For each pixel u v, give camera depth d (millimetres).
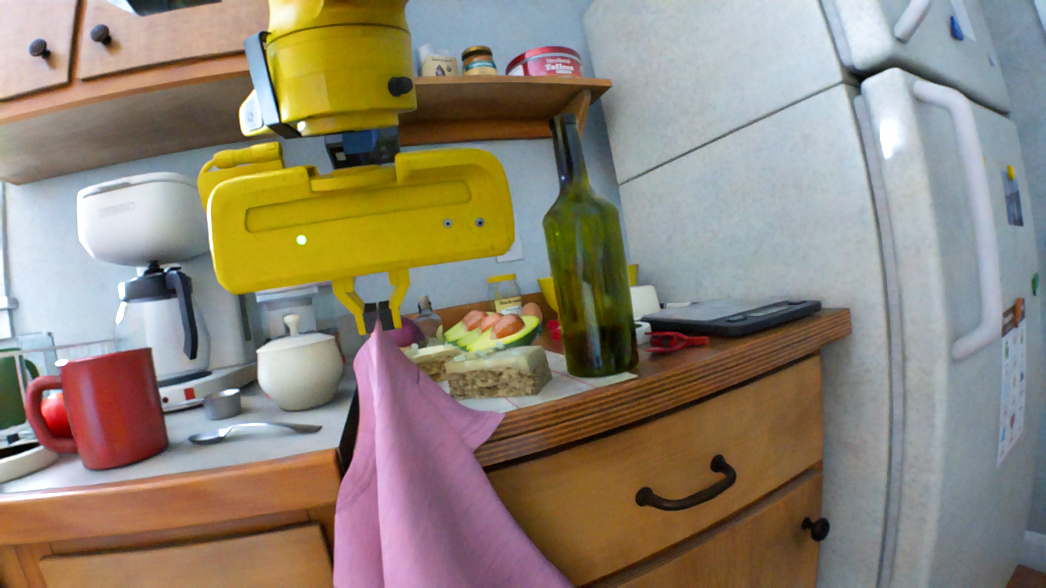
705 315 506
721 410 408
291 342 410
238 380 587
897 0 378
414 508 245
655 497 360
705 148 688
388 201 250
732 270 680
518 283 985
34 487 215
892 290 423
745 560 421
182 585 244
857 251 455
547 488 346
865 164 428
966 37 480
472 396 371
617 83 894
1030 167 626
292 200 231
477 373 366
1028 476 547
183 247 514
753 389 424
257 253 235
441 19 950
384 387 267
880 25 359
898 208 393
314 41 184
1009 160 512
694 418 397
